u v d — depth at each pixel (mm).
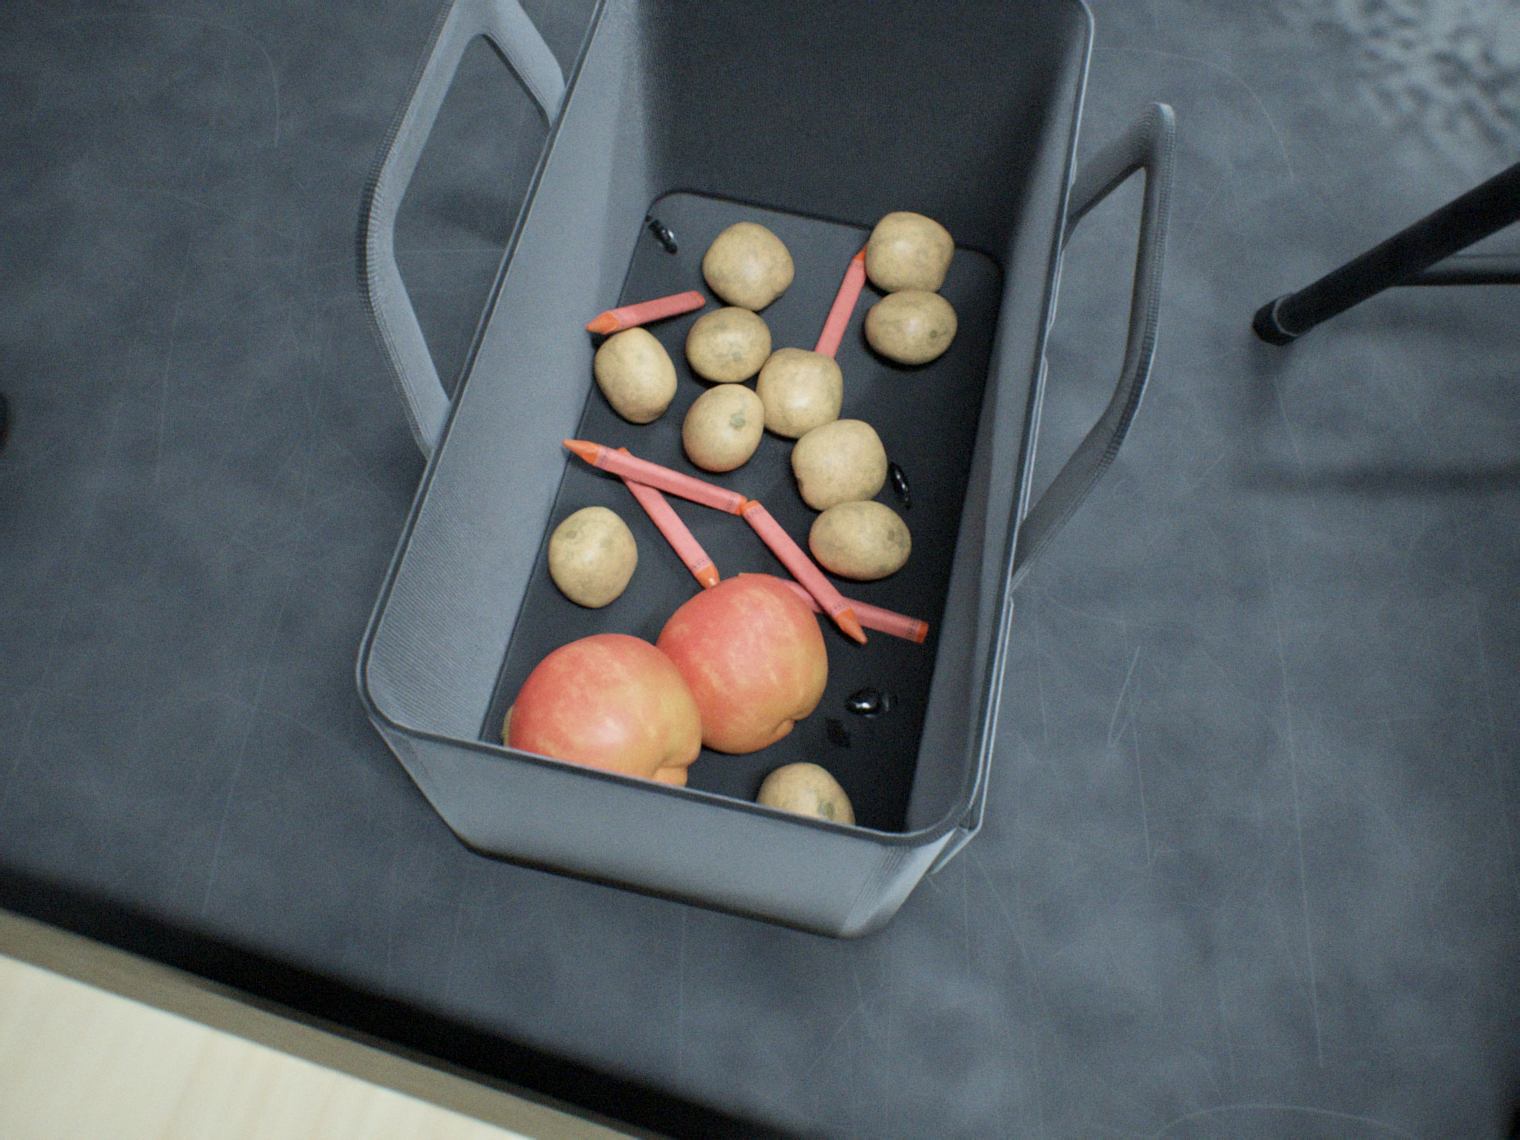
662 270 773
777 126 727
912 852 437
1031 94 660
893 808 645
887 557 656
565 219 593
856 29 648
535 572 689
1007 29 627
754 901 575
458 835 593
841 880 493
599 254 685
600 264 694
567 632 676
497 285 515
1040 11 612
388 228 441
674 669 575
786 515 709
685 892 593
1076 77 575
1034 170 695
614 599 671
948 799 477
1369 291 669
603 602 664
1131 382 416
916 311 714
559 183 566
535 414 621
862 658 677
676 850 509
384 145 434
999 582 471
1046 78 644
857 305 769
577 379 701
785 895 546
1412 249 616
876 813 644
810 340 757
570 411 702
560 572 647
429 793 518
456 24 465
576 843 541
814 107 706
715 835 468
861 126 712
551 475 690
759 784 647
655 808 450
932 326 715
